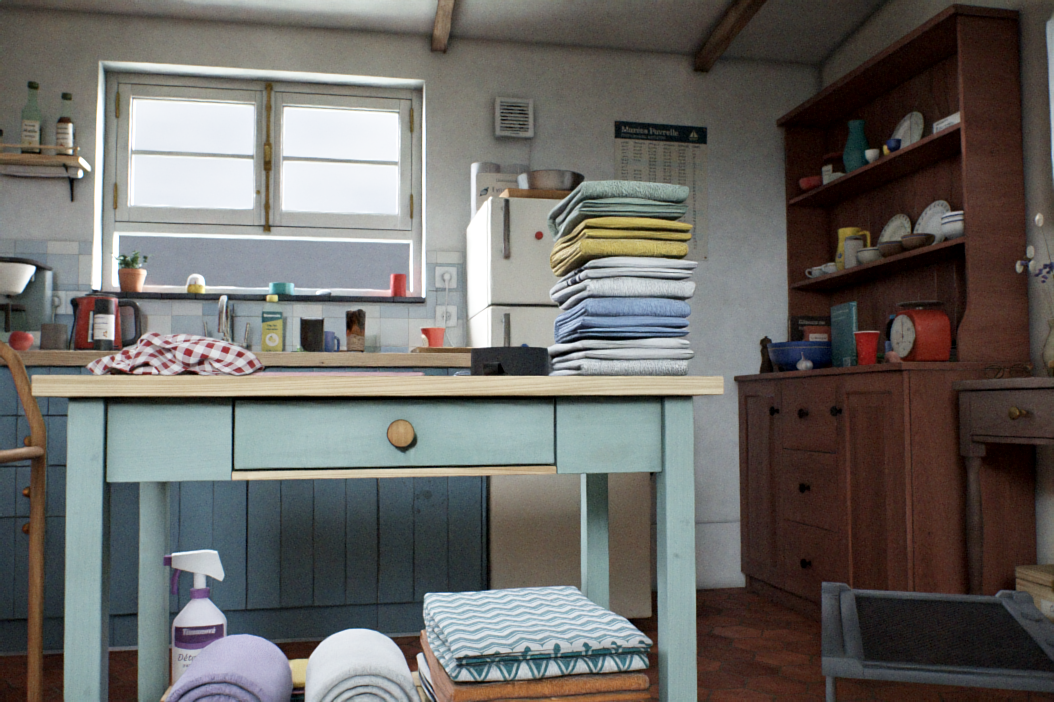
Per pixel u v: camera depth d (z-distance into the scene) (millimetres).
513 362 1407
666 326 1351
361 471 1263
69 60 3320
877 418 2734
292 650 2776
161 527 1610
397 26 3516
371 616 2928
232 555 2792
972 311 2662
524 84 3657
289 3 3336
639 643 1346
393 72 3555
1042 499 2660
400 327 3498
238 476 1230
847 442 2901
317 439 1253
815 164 3802
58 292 3253
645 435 1346
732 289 3789
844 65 3732
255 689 1239
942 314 2732
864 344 2881
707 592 3615
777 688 2373
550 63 3683
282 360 2811
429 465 1283
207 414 1226
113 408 1203
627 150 3727
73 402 1180
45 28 3309
